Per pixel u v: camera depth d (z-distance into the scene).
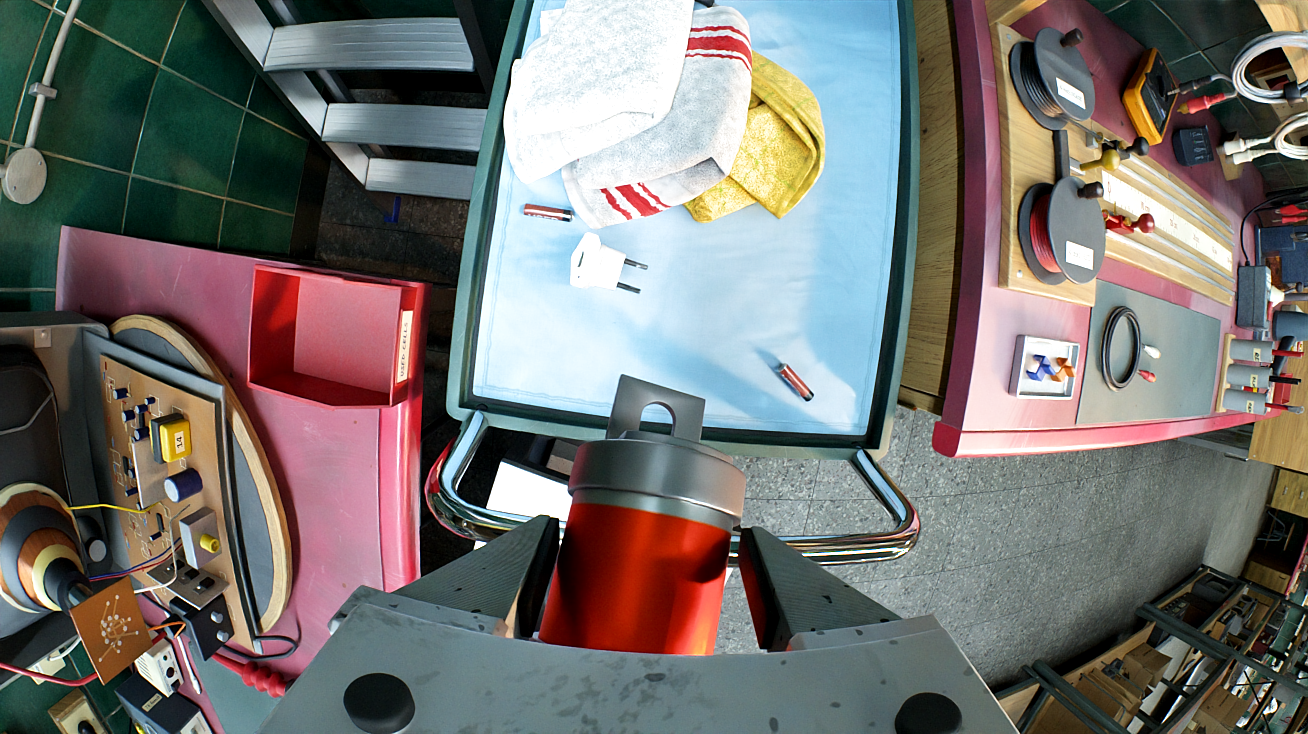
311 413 0.374
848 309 0.423
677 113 0.352
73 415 0.283
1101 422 0.375
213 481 0.307
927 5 0.466
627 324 0.410
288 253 1.016
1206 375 0.400
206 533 0.287
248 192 0.822
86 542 0.252
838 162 0.424
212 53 0.605
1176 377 0.390
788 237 0.420
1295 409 0.223
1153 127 0.352
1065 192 0.309
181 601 0.263
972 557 1.264
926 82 0.481
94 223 0.412
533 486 0.597
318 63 0.527
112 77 0.383
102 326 0.302
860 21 0.428
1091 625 1.334
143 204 0.522
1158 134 0.351
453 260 1.166
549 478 0.601
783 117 0.368
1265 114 0.303
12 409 0.153
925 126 0.485
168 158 0.564
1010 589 1.280
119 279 0.353
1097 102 0.382
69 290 0.343
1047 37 0.311
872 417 0.425
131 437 0.297
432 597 0.060
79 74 0.312
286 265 0.374
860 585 1.234
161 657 0.308
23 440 0.154
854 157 0.425
